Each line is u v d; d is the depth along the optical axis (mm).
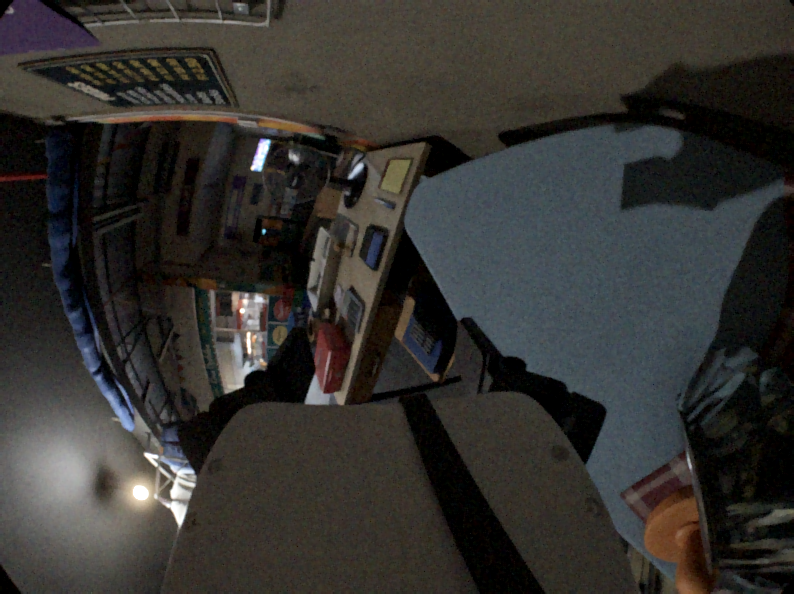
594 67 82
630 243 119
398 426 50
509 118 304
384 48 193
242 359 6823
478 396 60
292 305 4341
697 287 61
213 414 58
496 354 88
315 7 93
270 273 4872
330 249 890
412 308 1437
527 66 145
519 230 221
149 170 1793
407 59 216
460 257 290
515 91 213
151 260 2524
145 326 2512
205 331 3824
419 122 482
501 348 230
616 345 127
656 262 98
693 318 63
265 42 149
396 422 52
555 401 67
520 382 72
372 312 702
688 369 60
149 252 2439
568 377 162
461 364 119
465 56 175
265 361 5013
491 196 251
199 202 2919
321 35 157
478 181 268
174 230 2677
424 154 545
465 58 179
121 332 1825
